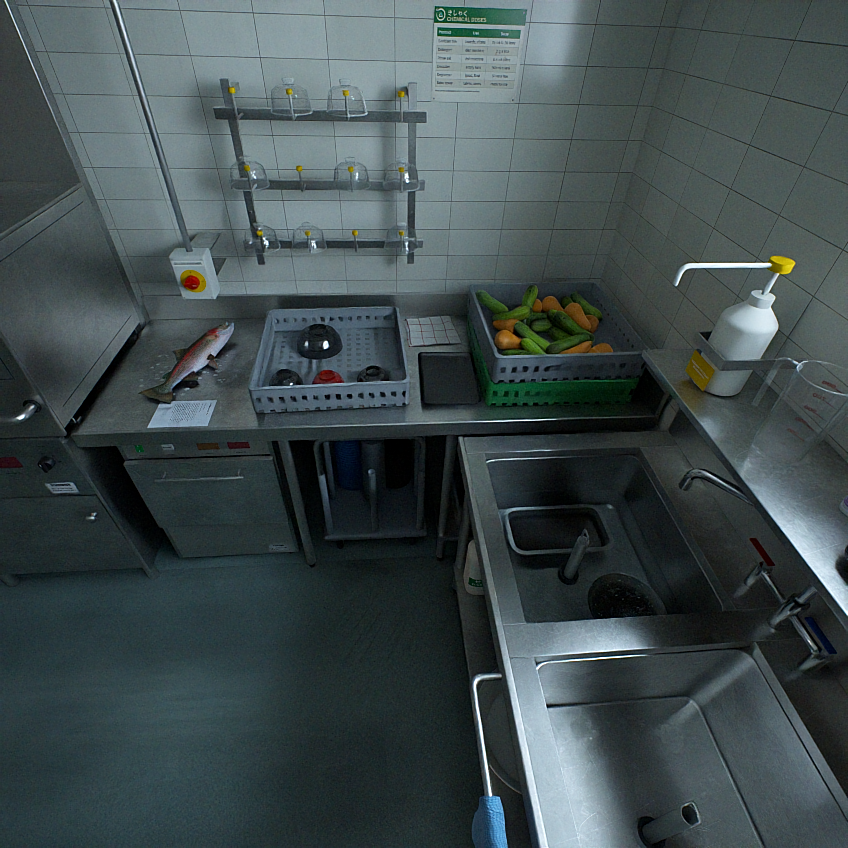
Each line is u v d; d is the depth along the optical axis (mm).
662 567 1344
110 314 1656
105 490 1601
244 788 1487
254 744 1574
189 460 1620
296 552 2117
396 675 1746
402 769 1535
